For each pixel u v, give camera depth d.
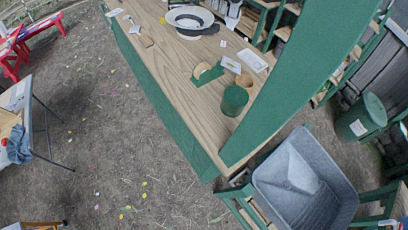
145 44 0.924
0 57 1.243
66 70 2.067
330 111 1.724
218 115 0.694
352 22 0.095
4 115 0.672
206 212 1.143
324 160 0.676
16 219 0.805
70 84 1.913
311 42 0.145
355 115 1.221
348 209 0.491
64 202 1.070
